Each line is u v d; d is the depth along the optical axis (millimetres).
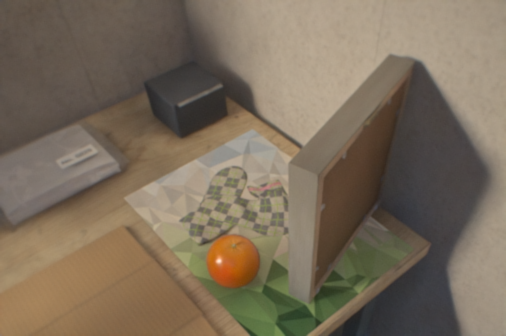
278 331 607
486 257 647
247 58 836
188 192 769
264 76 826
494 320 710
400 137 647
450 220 662
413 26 530
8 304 633
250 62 836
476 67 498
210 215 724
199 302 638
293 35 702
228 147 838
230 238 611
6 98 792
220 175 789
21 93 803
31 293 643
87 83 871
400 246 690
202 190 771
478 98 517
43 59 792
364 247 690
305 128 817
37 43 770
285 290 646
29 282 655
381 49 585
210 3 830
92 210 749
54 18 763
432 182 647
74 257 681
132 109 916
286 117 845
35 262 686
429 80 555
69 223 732
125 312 622
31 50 770
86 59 841
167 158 824
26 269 678
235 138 853
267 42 763
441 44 515
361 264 671
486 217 606
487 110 517
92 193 773
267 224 719
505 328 701
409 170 670
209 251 614
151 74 950
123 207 752
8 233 722
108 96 917
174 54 956
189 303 629
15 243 709
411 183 682
